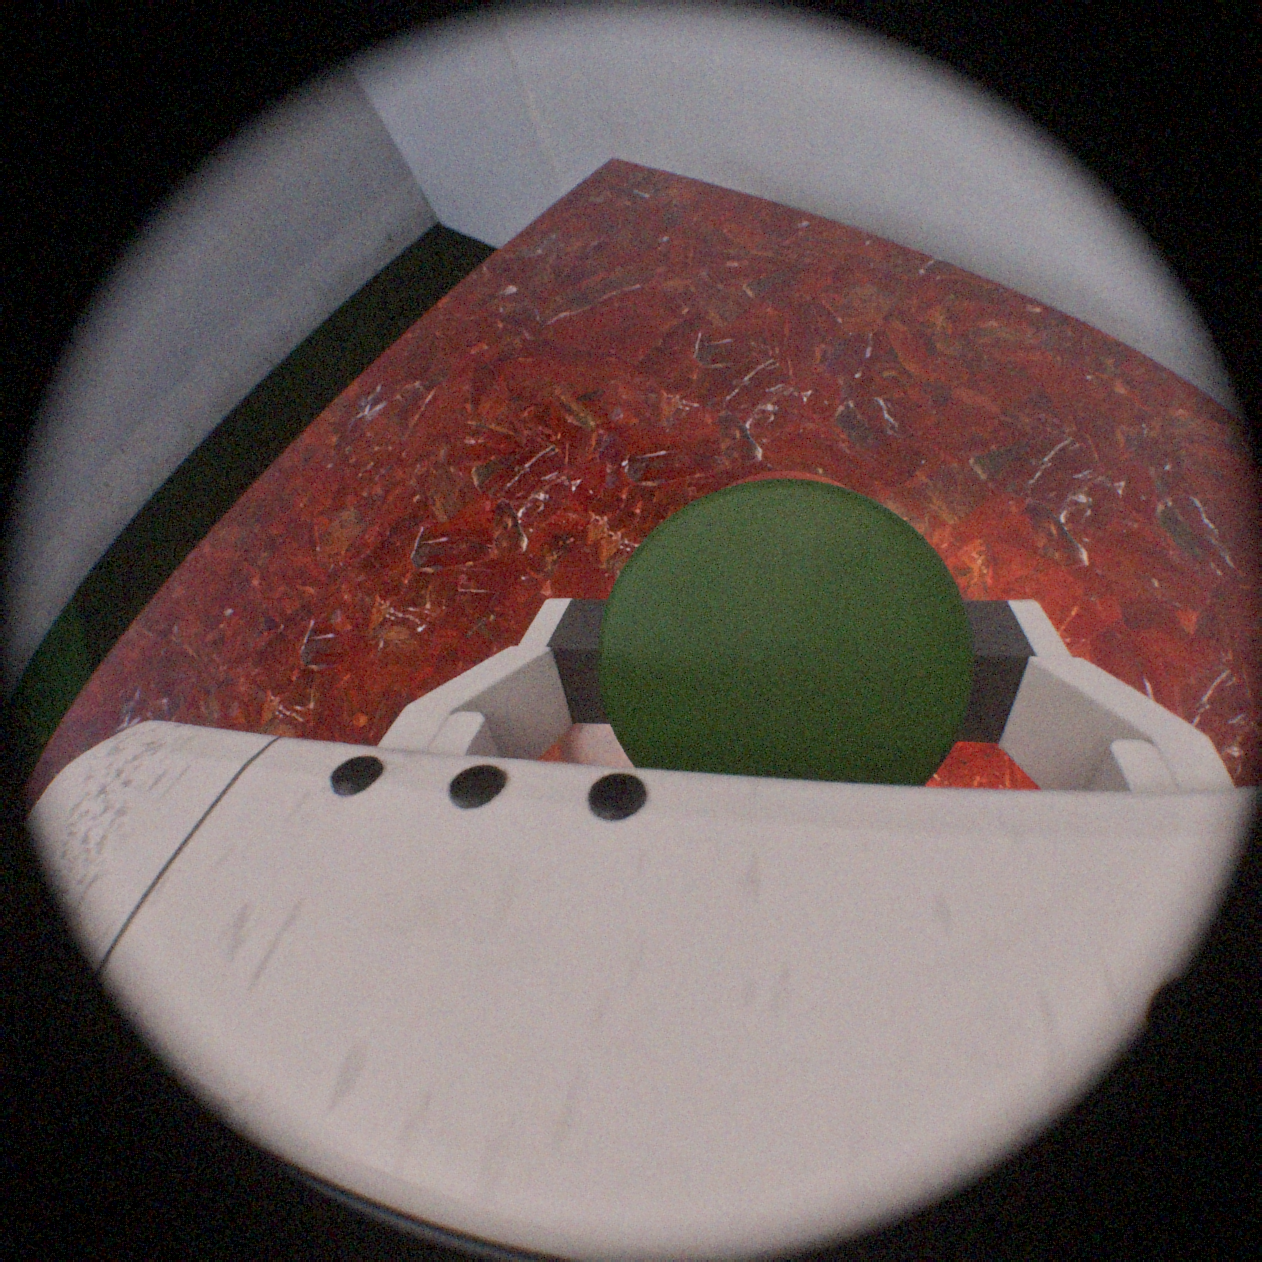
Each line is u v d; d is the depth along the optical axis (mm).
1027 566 425
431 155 1849
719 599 78
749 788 53
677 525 79
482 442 615
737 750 81
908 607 73
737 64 848
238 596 633
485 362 662
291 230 1947
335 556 612
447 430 636
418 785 58
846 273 576
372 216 2126
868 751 76
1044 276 783
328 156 1854
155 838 56
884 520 73
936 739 75
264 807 58
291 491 673
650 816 51
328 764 63
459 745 73
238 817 57
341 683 549
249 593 630
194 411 2108
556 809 53
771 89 852
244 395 2221
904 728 75
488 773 57
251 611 618
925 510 462
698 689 81
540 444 593
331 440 687
